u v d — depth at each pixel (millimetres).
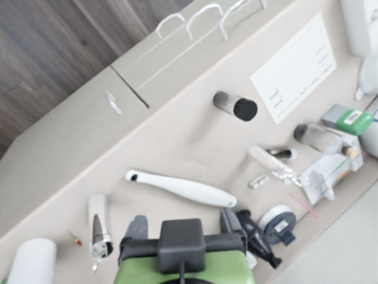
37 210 280
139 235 213
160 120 300
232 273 151
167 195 351
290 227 447
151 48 711
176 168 339
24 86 930
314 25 343
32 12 854
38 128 774
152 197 341
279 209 469
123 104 450
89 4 916
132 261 166
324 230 501
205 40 465
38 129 760
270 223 453
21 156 608
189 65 407
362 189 511
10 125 960
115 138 306
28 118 977
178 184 334
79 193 292
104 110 493
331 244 483
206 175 367
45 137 616
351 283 423
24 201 365
